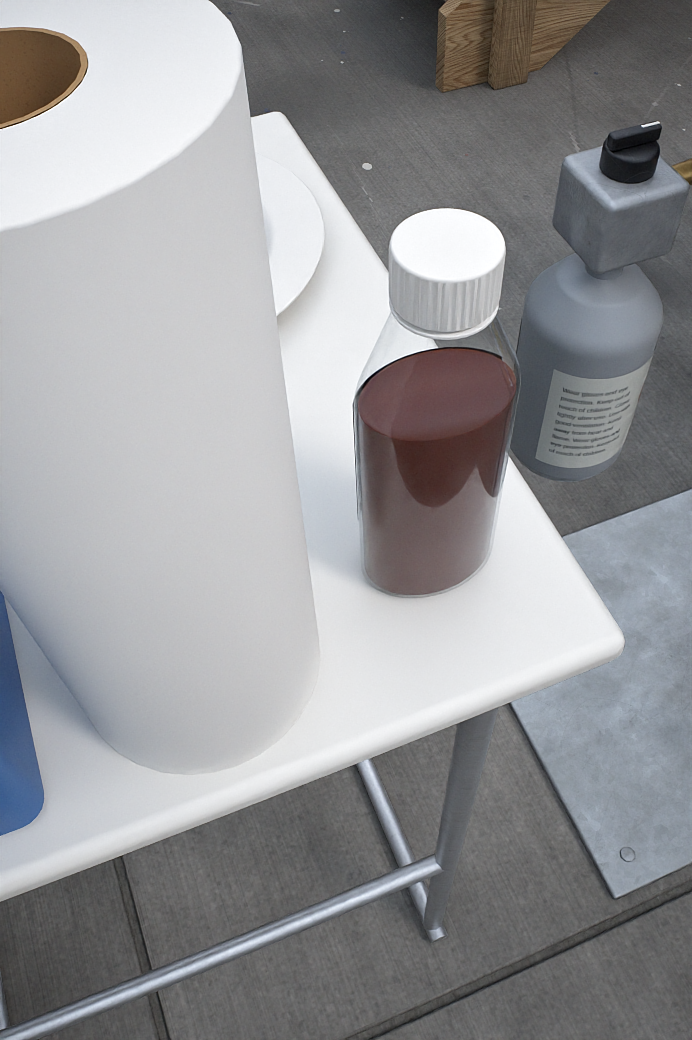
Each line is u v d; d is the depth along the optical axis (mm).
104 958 1039
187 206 181
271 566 299
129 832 375
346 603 434
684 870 1073
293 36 2259
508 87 2085
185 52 193
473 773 588
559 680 418
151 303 188
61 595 263
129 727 348
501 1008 995
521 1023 985
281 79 2138
